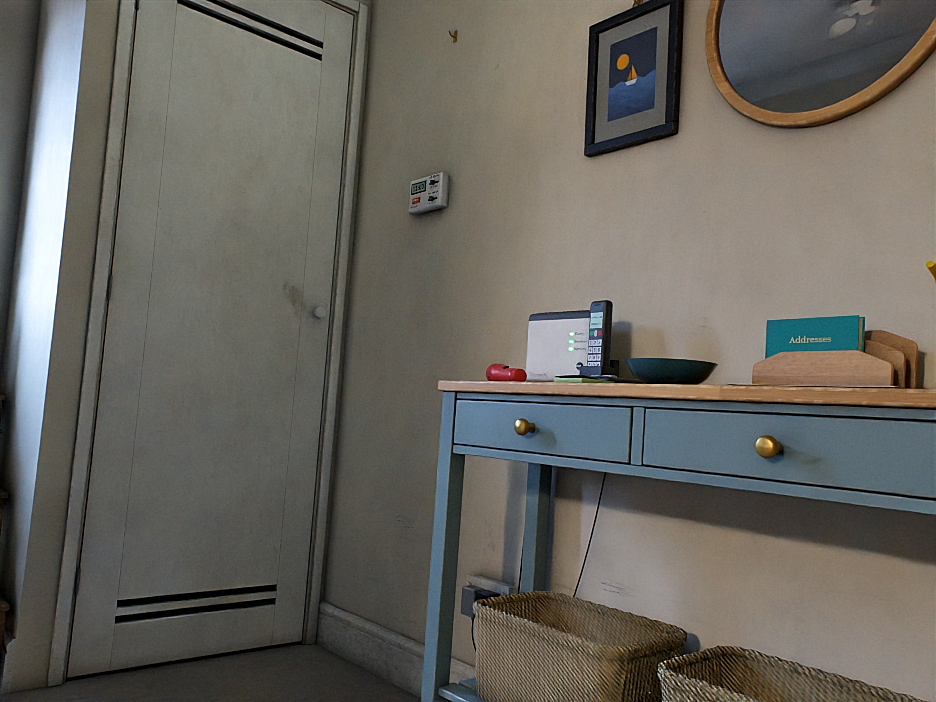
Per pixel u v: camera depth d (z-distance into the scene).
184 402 2.193
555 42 1.937
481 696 1.495
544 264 1.887
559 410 1.368
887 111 1.322
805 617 1.338
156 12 2.159
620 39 1.758
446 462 1.580
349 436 2.455
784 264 1.429
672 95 1.627
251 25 2.338
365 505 2.351
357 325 2.485
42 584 1.960
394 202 2.398
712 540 1.481
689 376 1.292
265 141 2.362
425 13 2.373
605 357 1.554
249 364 2.320
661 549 1.562
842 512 1.309
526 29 2.022
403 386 2.267
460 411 1.567
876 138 1.330
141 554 2.115
